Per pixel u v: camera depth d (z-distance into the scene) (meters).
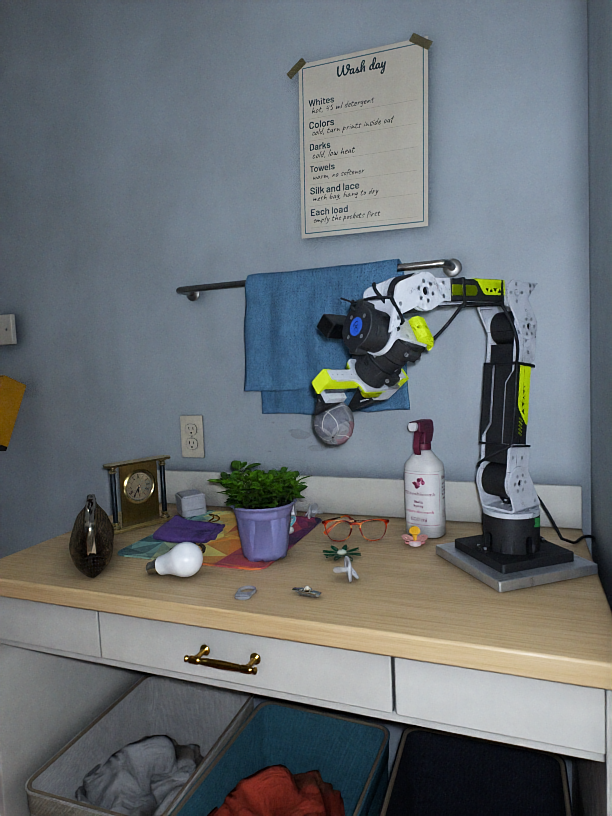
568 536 1.088
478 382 1.213
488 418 0.938
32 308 1.656
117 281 1.538
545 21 1.113
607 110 0.870
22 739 1.116
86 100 1.528
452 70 1.183
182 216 1.448
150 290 1.501
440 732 1.179
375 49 1.215
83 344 1.598
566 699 0.690
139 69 1.460
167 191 1.458
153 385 1.522
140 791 1.165
